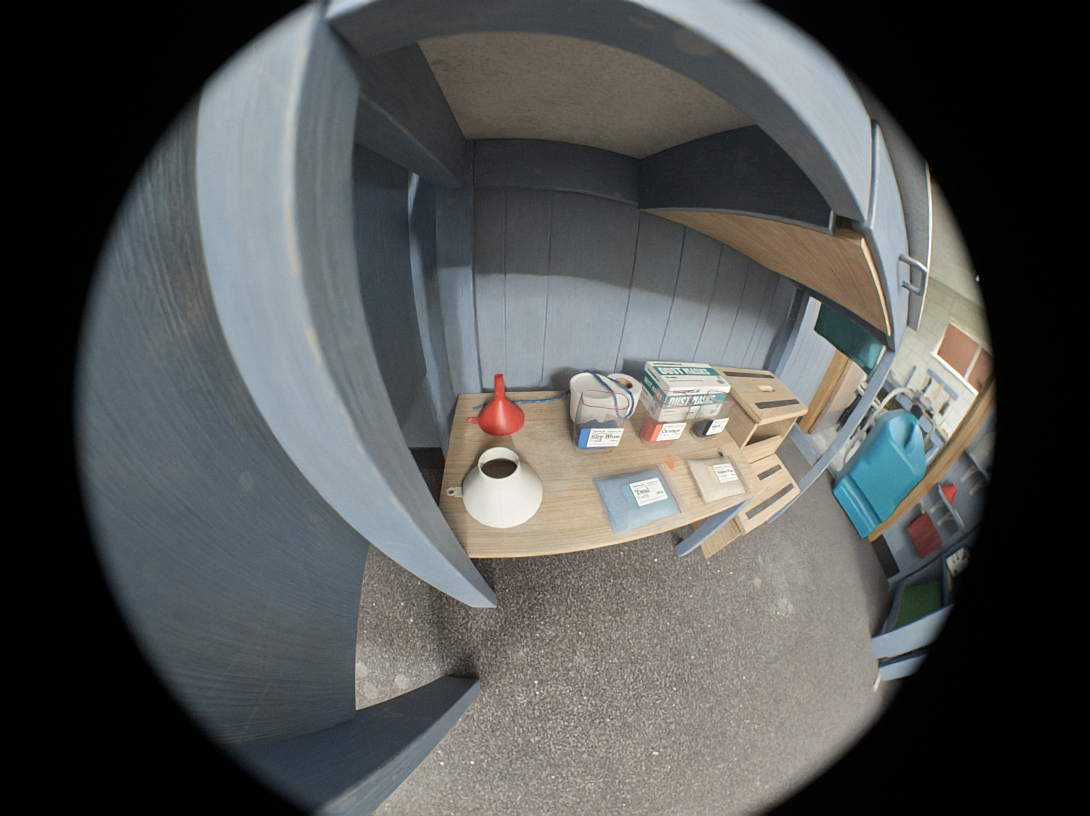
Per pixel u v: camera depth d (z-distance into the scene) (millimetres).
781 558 445
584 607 475
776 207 81
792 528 520
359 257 205
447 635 393
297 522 117
